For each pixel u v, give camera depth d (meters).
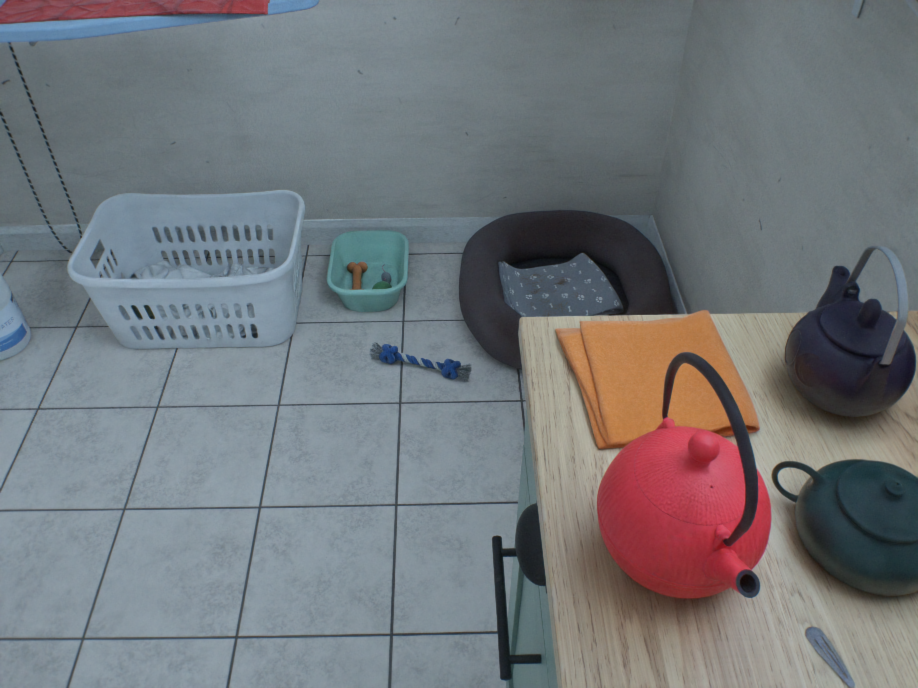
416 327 2.165
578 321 0.846
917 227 1.047
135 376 2.032
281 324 2.066
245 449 1.861
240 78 2.072
